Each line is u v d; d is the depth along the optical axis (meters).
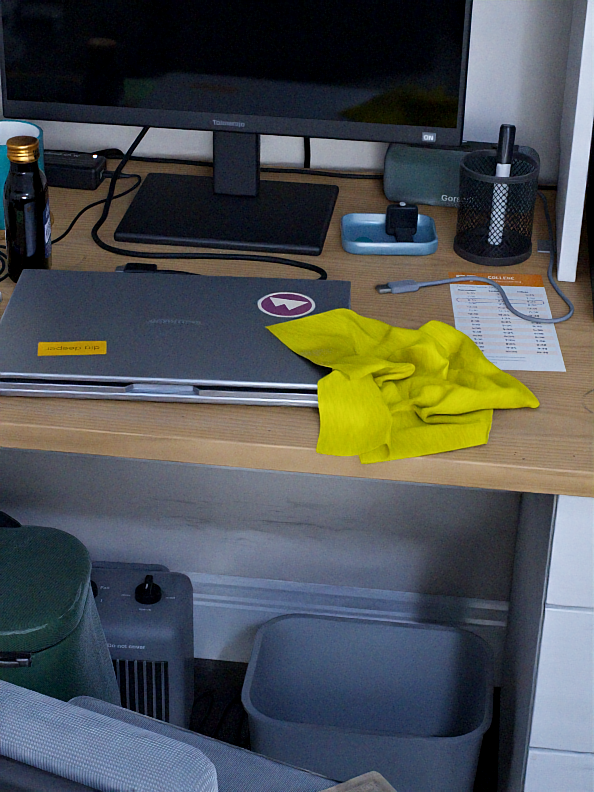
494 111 1.892
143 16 1.686
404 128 1.709
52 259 1.688
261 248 1.709
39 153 1.596
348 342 1.481
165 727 1.503
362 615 2.241
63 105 1.744
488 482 1.361
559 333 1.565
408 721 1.955
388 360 1.474
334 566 2.222
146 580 2.038
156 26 1.690
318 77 1.694
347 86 1.694
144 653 2.008
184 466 2.176
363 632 1.911
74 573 1.729
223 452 1.380
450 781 1.768
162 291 1.567
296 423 1.403
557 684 1.466
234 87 1.710
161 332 1.491
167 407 1.423
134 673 2.021
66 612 1.674
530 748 1.509
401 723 1.958
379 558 2.206
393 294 1.632
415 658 1.917
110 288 1.570
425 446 1.367
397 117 1.704
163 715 2.046
